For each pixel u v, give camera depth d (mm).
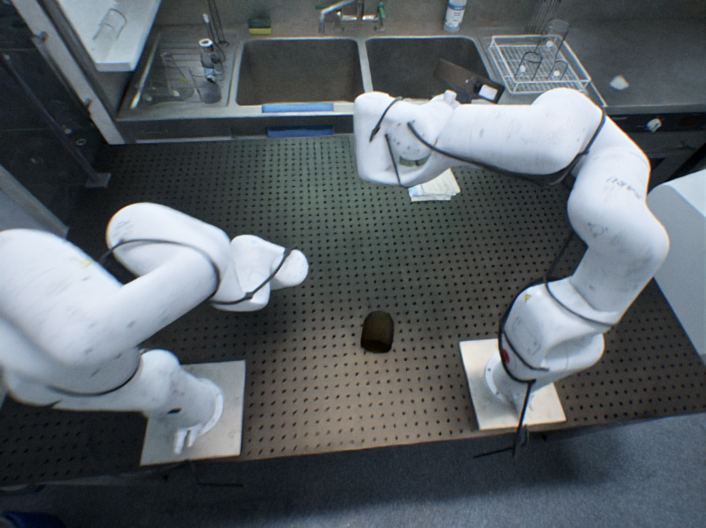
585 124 475
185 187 1209
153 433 820
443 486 1526
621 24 1754
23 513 1308
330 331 968
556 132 446
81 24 1133
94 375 456
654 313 1025
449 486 1527
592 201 449
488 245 1127
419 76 1795
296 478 1525
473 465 1570
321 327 973
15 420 835
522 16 1725
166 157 1276
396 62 1729
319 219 1158
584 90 1447
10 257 350
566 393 905
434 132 546
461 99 662
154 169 1246
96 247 1079
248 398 876
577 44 1649
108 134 1407
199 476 1517
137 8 1432
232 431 827
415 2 1636
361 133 598
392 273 1065
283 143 1331
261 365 917
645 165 501
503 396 875
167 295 389
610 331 993
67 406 572
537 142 457
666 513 1502
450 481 1536
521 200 1225
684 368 947
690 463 1600
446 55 1722
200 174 1240
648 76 1536
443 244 1123
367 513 1470
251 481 1514
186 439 816
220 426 831
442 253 1106
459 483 1534
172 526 1429
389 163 616
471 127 497
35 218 1766
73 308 329
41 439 817
